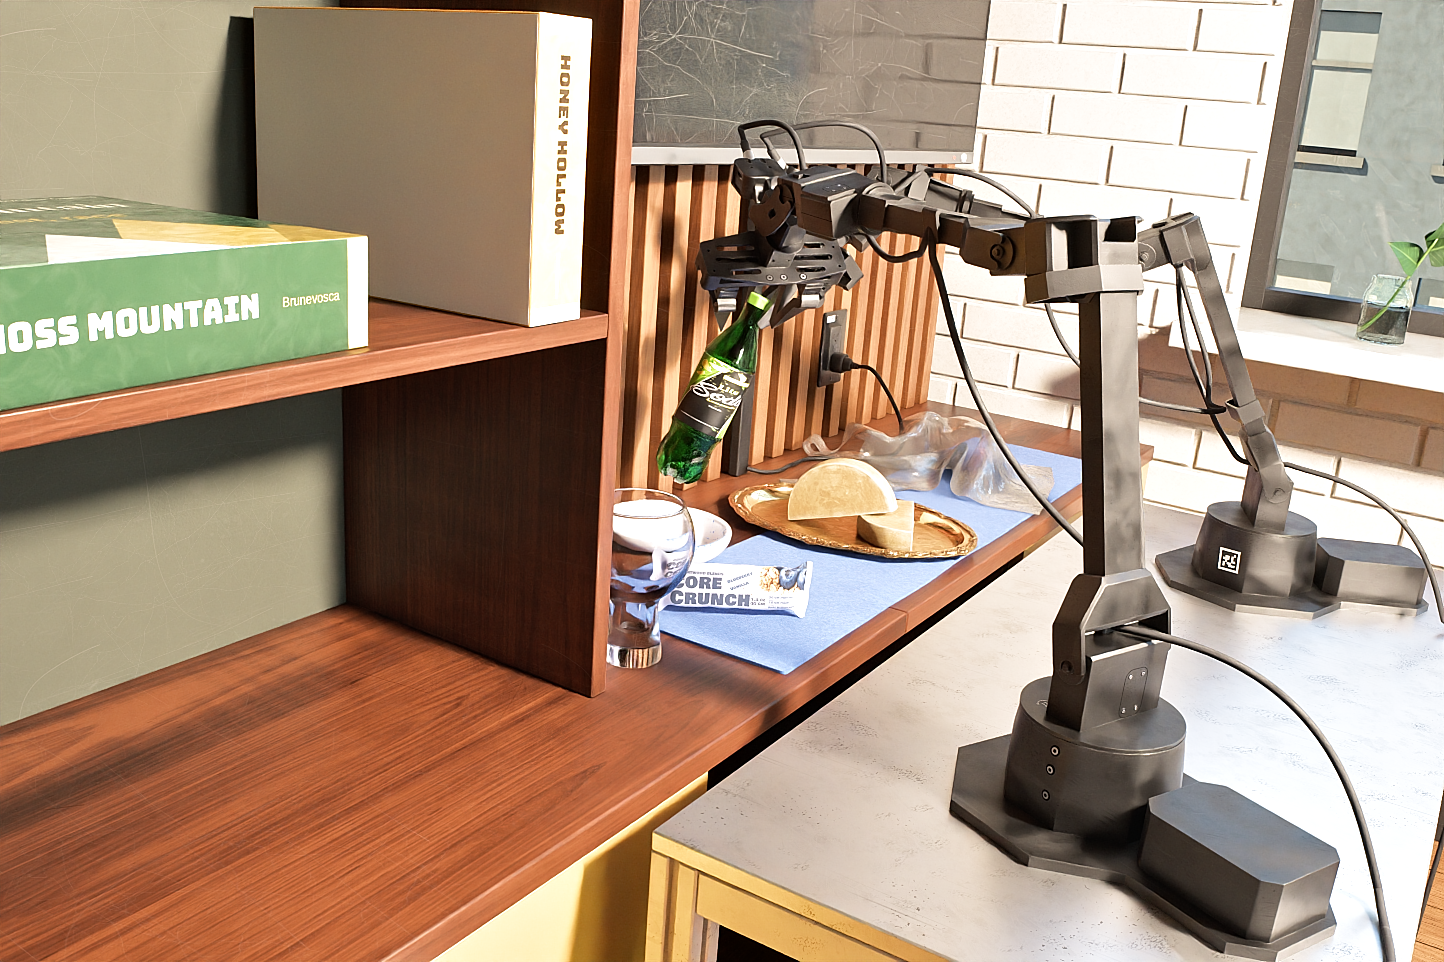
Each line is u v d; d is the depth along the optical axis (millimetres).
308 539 1218
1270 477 1393
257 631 1189
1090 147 2123
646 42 1311
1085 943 805
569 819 924
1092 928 821
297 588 1219
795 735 1051
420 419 1158
